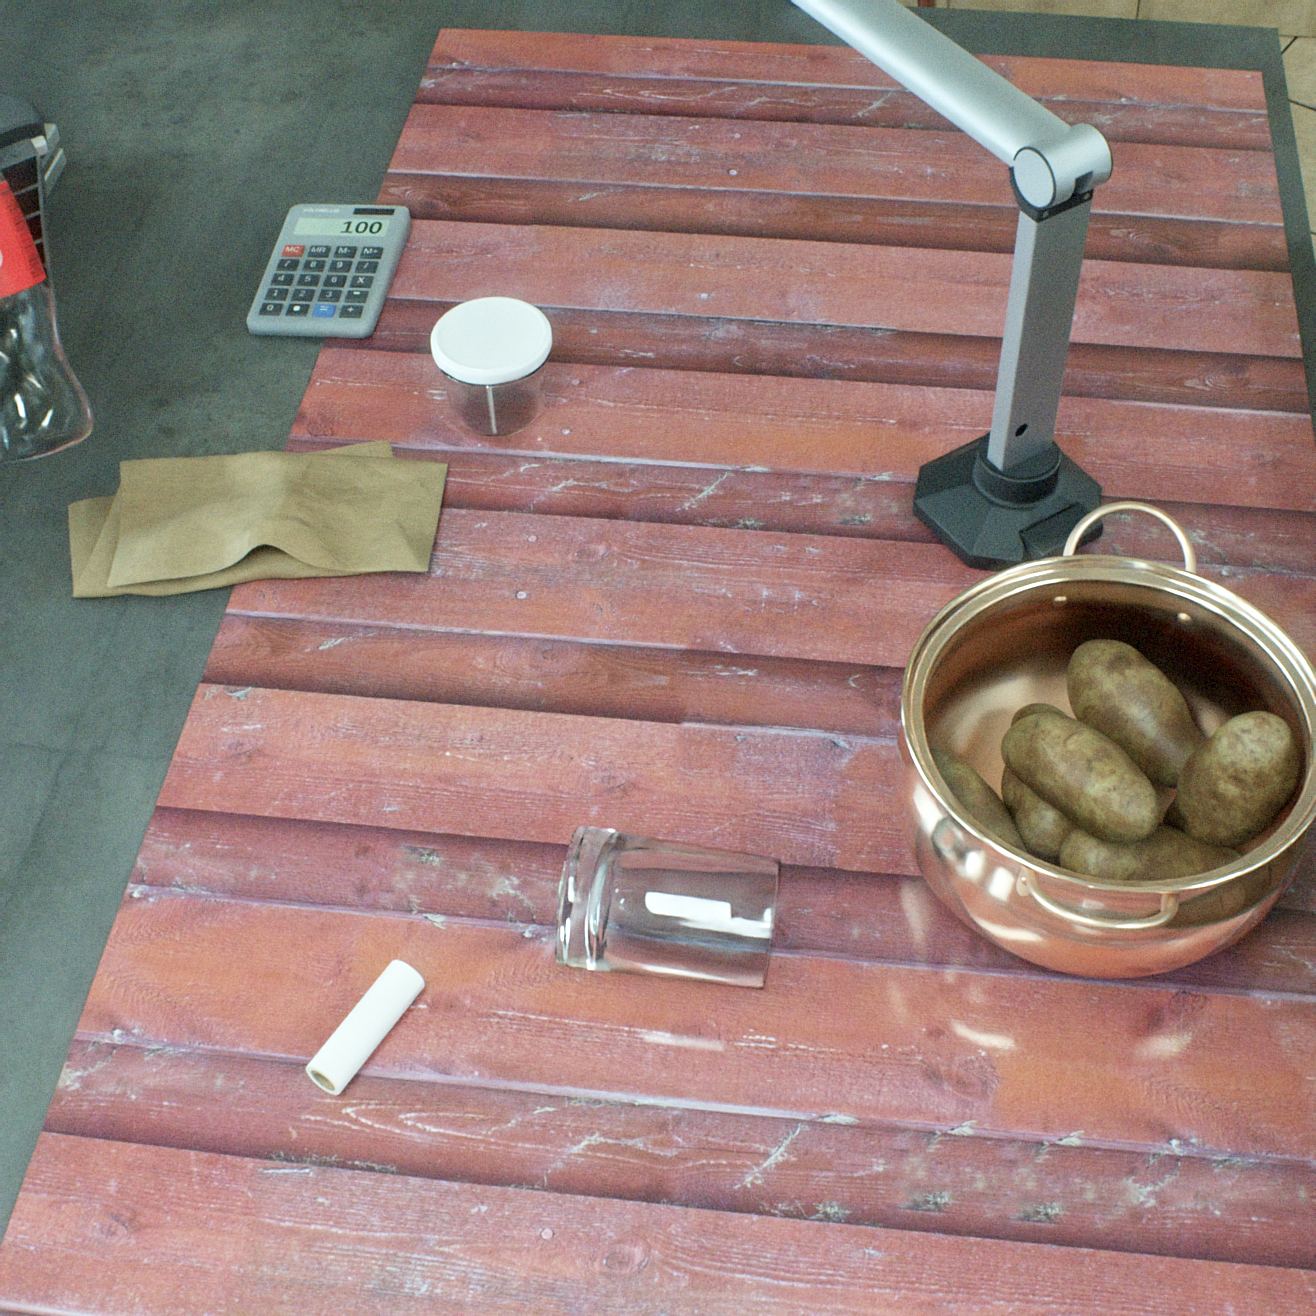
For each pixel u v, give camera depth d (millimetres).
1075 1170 1035
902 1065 1079
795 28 1768
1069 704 1229
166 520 1362
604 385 1452
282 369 1478
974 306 1500
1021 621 1193
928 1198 1027
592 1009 1108
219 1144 1058
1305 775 1072
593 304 1513
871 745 1225
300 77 1739
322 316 1492
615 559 1336
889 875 1162
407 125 1679
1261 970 1111
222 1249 1019
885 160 1627
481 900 1158
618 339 1485
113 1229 1027
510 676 1270
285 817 1201
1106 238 1552
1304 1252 1000
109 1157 1055
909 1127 1055
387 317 1510
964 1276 999
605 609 1306
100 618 1317
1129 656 1179
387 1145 1056
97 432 1439
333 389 1458
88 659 1293
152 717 1260
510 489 1383
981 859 1056
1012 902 1052
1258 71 1708
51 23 1815
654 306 1510
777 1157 1045
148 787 1223
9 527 1377
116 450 1425
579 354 1475
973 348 1468
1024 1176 1034
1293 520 1343
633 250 1556
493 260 1553
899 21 1212
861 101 1684
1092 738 1084
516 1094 1074
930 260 1538
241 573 1319
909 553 1332
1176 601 1152
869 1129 1055
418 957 1133
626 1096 1072
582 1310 993
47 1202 1038
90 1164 1052
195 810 1207
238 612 1313
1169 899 1003
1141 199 1584
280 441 1426
